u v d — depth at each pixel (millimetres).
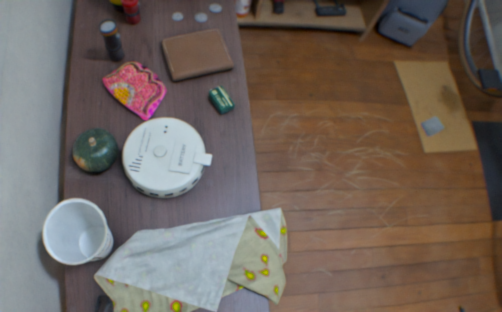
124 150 540
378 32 1495
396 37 1432
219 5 611
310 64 1463
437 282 1353
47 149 604
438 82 1462
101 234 555
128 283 547
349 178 1401
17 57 466
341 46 1479
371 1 1303
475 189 1404
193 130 544
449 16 1519
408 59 1479
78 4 613
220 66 577
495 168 1411
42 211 578
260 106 1435
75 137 578
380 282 1353
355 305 1342
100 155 527
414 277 1355
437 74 1468
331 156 1411
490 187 1400
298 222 1378
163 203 565
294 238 1371
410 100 1446
